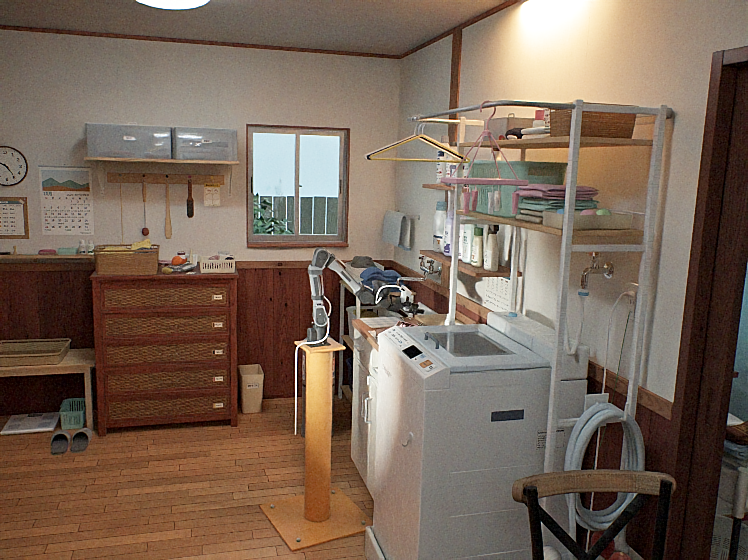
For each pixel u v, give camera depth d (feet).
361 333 10.870
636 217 6.995
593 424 6.231
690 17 6.190
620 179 7.248
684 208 6.306
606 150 7.486
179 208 14.205
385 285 9.803
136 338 12.949
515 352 7.750
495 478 7.436
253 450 12.668
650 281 6.795
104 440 12.909
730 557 6.558
